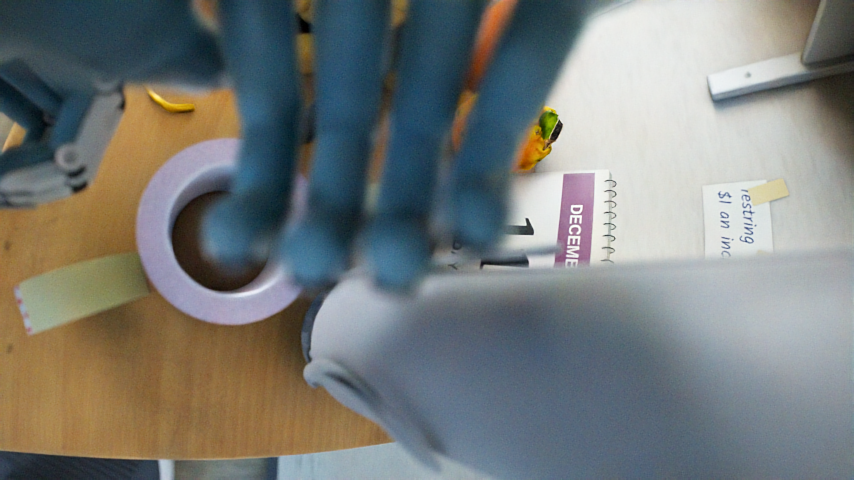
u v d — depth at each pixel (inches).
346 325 5.03
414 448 3.27
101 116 2.61
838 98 6.33
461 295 3.80
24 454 13.32
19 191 2.10
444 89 2.50
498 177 2.39
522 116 2.40
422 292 4.35
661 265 2.68
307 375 5.44
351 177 2.88
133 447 4.68
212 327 6.20
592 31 14.79
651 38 12.18
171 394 5.42
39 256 3.89
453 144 11.62
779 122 7.94
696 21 10.52
